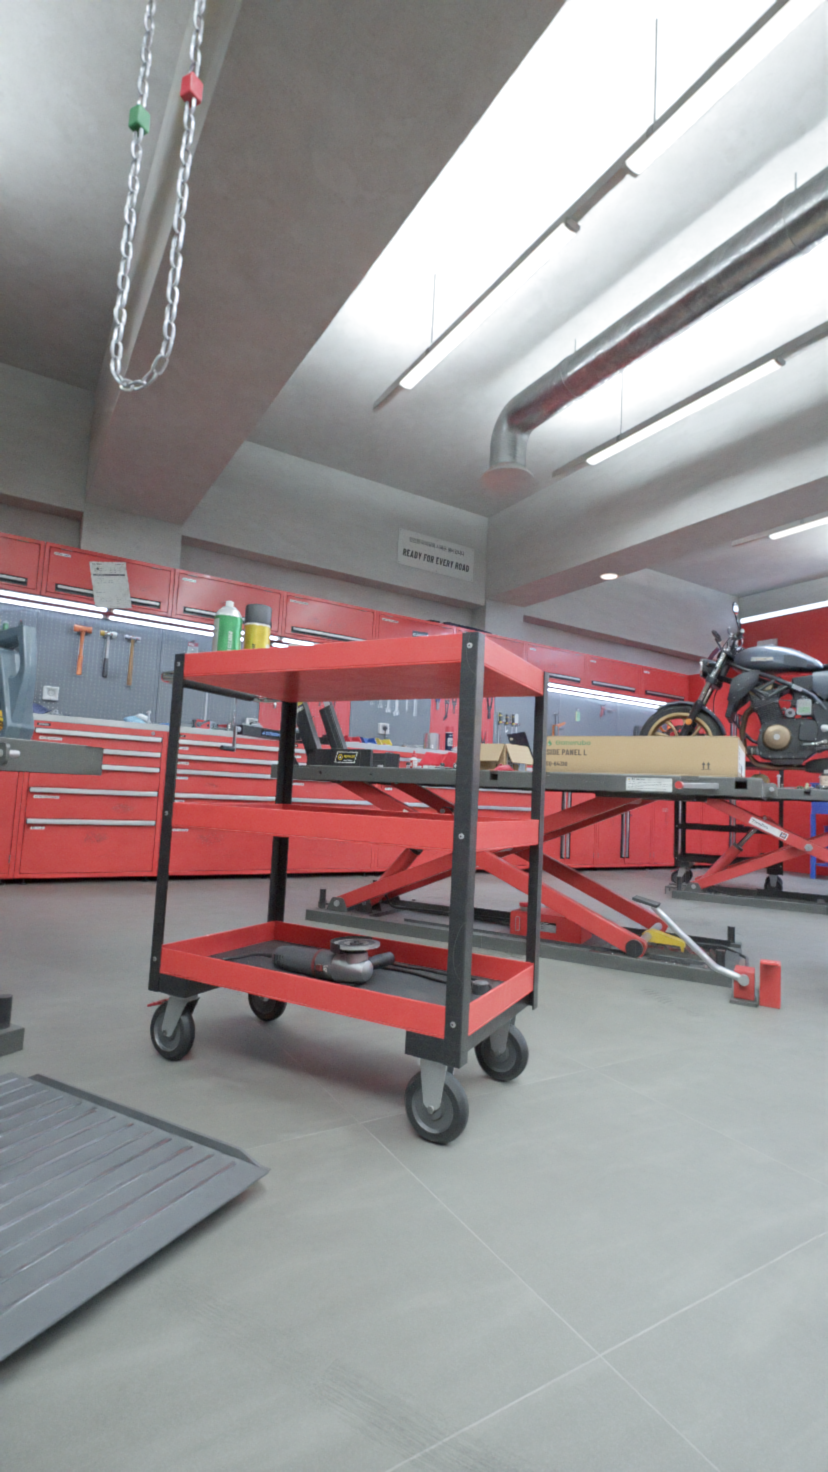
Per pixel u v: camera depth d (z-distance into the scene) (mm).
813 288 3240
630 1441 661
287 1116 1282
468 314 2907
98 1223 875
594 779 2584
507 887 4765
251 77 1687
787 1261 938
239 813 1440
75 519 4469
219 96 1738
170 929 2865
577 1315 820
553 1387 718
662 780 2470
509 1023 1480
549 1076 1528
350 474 5362
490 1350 762
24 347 3980
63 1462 614
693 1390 722
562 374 3583
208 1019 1790
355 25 1562
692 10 2135
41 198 2948
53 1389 687
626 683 6773
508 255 3133
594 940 2920
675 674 7177
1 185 2893
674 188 2753
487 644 1267
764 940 3269
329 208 2056
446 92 1700
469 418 4497
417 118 1769
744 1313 837
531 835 1493
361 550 5382
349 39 1591
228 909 3393
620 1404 701
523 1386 717
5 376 4144
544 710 1558
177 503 4281
